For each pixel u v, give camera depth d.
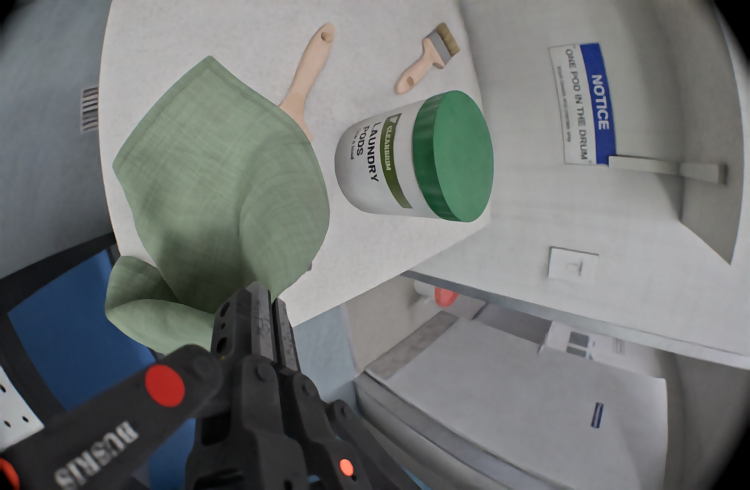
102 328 0.474
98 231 0.581
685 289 0.197
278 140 0.164
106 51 0.080
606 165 0.303
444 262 0.709
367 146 0.198
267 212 0.122
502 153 0.480
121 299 0.119
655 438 0.391
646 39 0.133
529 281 0.509
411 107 0.174
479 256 0.609
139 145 0.123
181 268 0.155
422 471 1.173
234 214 0.166
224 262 0.174
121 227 0.126
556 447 0.710
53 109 0.326
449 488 1.005
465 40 0.388
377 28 0.245
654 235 0.251
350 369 1.557
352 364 1.562
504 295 0.574
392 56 0.269
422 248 0.362
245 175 0.160
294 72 0.195
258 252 0.107
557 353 1.316
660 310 0.248
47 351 0.304
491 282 0.598
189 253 0.161
